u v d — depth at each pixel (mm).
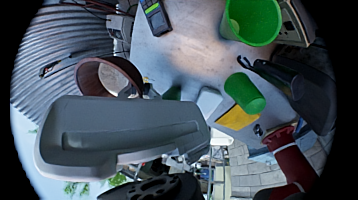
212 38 136
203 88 212
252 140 313
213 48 149
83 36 449
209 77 199
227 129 314
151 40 176
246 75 151
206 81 209
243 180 712
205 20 115
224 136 1035
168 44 174
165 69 224
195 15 113
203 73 198
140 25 152
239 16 73
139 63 233
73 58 455
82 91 86
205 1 86
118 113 59
